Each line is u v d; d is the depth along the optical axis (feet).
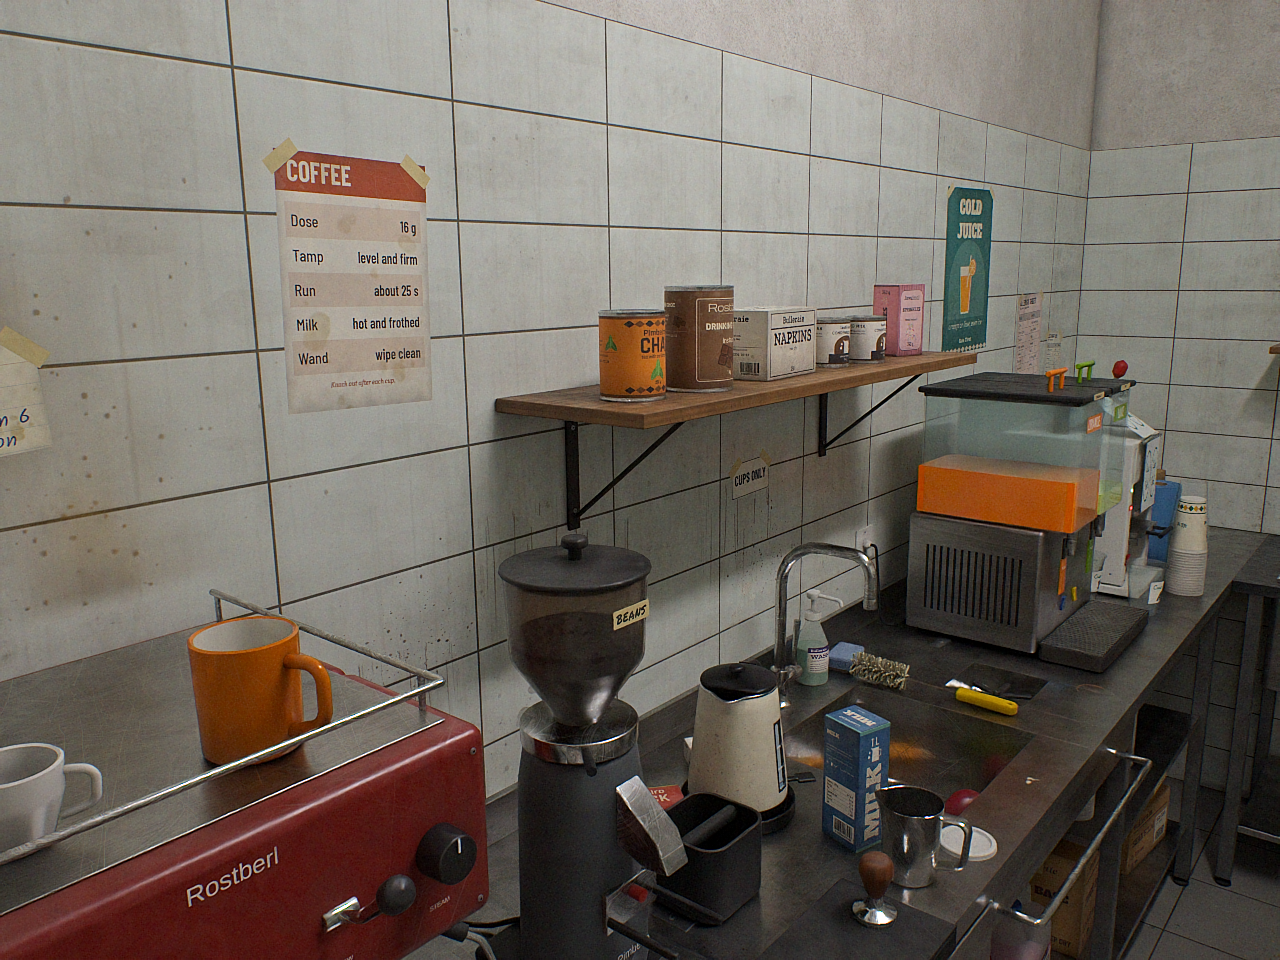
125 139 3.238
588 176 4.899
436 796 2.589
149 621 3.490
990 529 7.089
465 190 4.328
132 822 2.215
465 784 2.664
